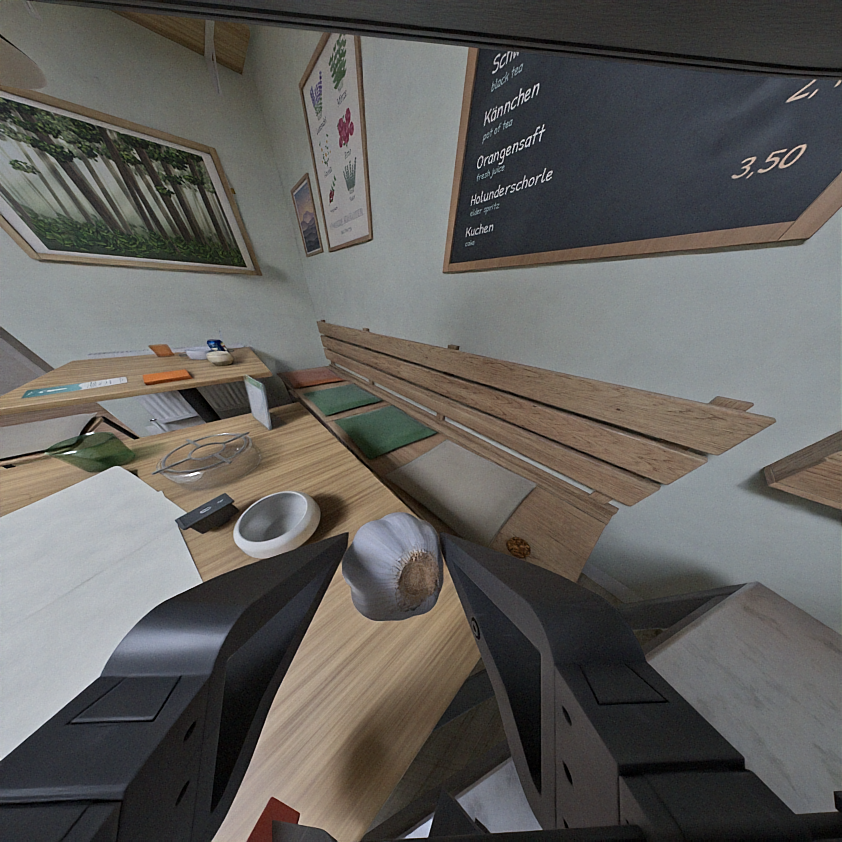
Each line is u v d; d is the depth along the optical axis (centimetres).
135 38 79.2
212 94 93.7
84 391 68.6
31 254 89.4
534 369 56.4
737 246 31.4
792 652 24.9
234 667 5.8
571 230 43.0
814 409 32.4
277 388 183.1
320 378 145.9
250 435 49.0
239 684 5.4
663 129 31.5
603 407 48.6
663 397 40.8
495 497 60.0
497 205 50.2
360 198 80.6
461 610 22.1
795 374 32.4
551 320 52.6
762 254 30.3
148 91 85.7
